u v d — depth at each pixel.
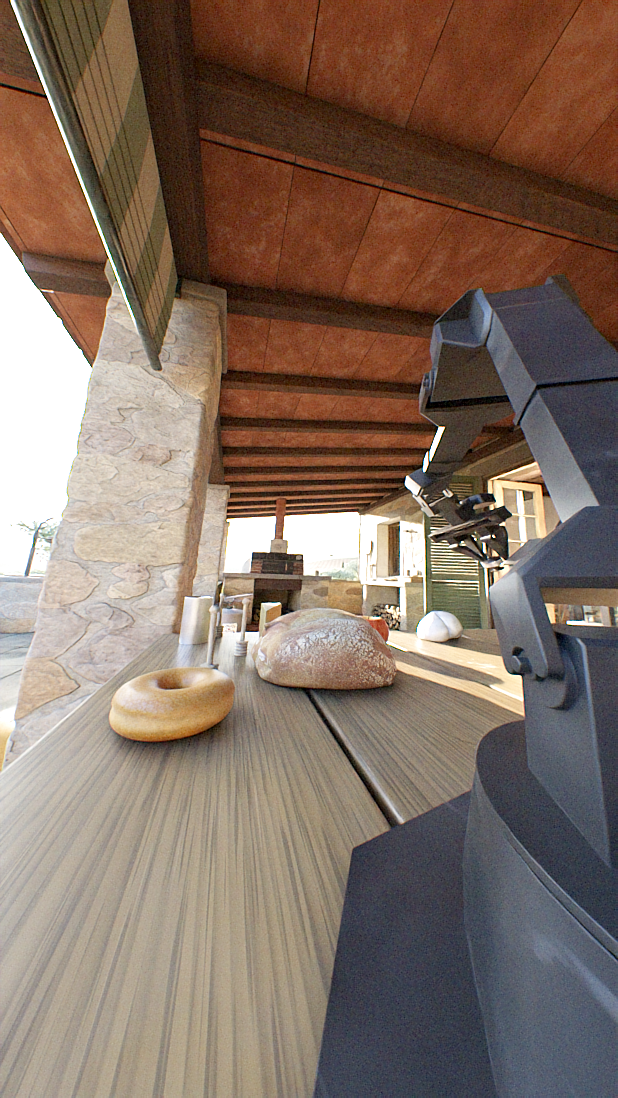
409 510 4.807
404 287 1.362
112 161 0.535
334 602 5.916
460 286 1.387
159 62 0.596
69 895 0.108
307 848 0.130
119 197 0.573
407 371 1.979
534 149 0.933
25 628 3.241
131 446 0.904
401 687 0.332
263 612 0.522
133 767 0.181
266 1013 0.081
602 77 0.801
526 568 0.086
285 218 1.047
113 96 0.506
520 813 0.073
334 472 3.722
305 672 0.303
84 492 0.846
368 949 0.090
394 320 1.454
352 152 0.840
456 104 0.822
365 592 4.802
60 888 0.111
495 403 0.277
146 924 0.100
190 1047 0.074
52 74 0.378
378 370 1.937
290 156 0.891
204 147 0.854
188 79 0.646
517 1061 0.055
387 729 0.237
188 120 0.677
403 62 0.743
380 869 0.115
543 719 0.084
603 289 1.487
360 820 0.146
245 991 0.085
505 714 0.271
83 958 0.091
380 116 0.830
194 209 0.835
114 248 0.579
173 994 0.084
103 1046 0.074
